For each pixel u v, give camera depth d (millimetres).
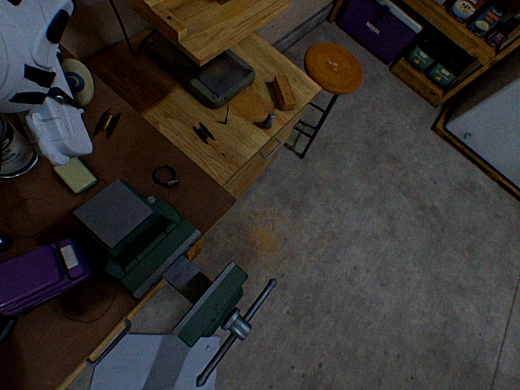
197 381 383
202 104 863
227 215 1493
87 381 1099
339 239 1610
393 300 1556
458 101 2291
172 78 870
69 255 391
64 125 296
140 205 416
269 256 1468
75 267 392
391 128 2054
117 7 785
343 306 1471
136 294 331
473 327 1622
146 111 805
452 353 1530
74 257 392
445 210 1896
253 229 1501
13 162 465
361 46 2321
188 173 580
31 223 475
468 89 2272
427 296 1620
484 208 1996
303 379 1296
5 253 450
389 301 1548
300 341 1354
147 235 387
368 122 2017
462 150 2165
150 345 1184
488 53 1799
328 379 1323
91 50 815
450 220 1875
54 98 291
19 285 355
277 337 1334
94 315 450
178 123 817
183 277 415
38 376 406
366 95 2117
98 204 402
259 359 1280
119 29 841
